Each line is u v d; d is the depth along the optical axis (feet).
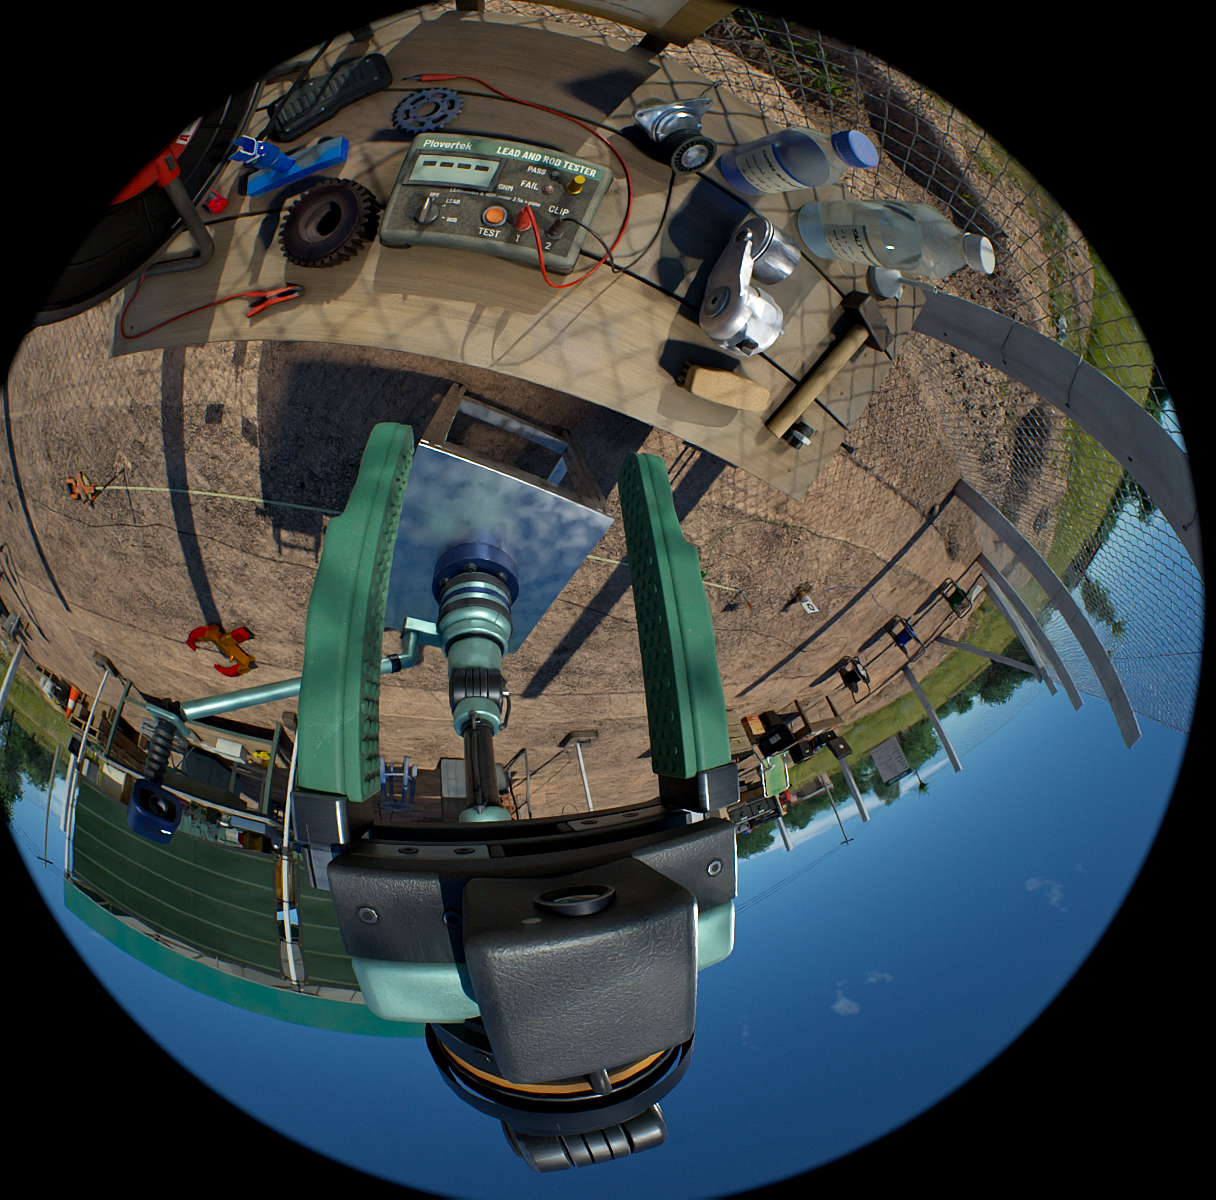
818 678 10.685
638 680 7.447
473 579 2.015
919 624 10.295
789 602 6.446
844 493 4.525
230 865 3.313
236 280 0.469
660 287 0.953
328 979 2.761
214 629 3.890
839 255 0.672
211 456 2.246
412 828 0.224
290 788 5.268
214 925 2.085
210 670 4.590
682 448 3.653
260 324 0.657
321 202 0.367
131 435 1.432
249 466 2.545
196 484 2.353
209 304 0.468
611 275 0.899
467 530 2.075
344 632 0.203
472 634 1.833
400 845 0.180
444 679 6.081
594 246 0.807
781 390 1.312
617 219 0.730
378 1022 2.431
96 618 2.506
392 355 2.341
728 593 5.797
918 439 3.828
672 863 0.182
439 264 0.758
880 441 3.832
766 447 1.545
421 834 0.224
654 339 1.107
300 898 3.795
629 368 1.188
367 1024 2.279
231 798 5.060
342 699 0.188
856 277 0.837
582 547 2.359
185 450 2.021
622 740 10.281
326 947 3.319
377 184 0.441
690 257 0.854
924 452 4.041
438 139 0.316
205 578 3.242
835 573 6.086
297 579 3.790
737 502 4.359
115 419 1.135
